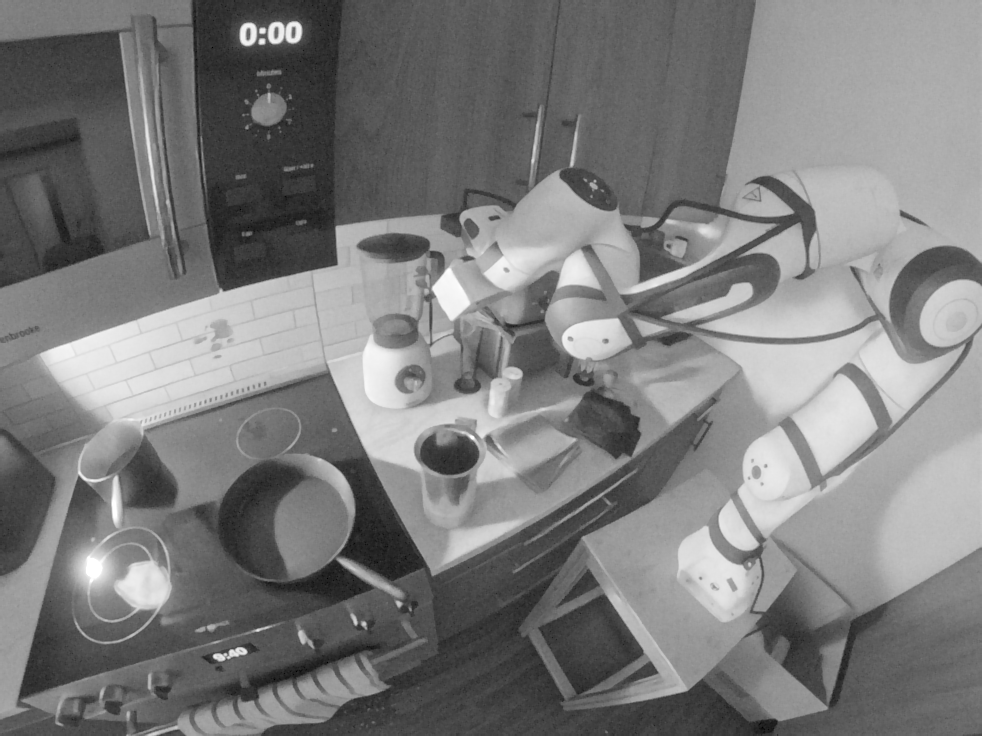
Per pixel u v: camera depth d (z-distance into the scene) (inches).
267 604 15.82
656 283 12.36
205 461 23.24
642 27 19.44
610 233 14.45
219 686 14.28
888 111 17.47
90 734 10.47
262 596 16.14
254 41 8.47
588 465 28.75
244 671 14.33
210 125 9.59
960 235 15.59
